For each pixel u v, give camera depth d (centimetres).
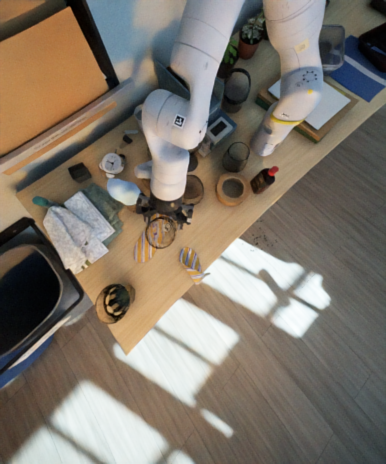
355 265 161.8
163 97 34.4
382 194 176.4
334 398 141.9
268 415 139.2
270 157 87.5
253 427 137.8
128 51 75.7
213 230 79.1
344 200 175.0
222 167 86.3
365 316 153.3
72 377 143.9
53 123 54.0
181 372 143.7
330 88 89.1
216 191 80.7
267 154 86.8
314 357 146.7
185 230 79.1
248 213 80.9
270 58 101.1
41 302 136.9
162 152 40.1
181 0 77.3
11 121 47.8
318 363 145.9
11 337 106.9
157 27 77.3
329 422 139.2
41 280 142.4
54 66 45.5
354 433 138.5
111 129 96.2
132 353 146.4
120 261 76.1
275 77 92.4
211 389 141.7
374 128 192.4
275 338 148.8
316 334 149.9
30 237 116.6
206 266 75.6
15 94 44.7
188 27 30.8
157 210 53.8
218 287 156.5
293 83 58.6
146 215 57.6
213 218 80.3
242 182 79.5
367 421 139.9
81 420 138.9
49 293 146.6
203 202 82.1
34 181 89.3
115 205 81.3
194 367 144.4
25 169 82.4
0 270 107.7
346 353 147.7
